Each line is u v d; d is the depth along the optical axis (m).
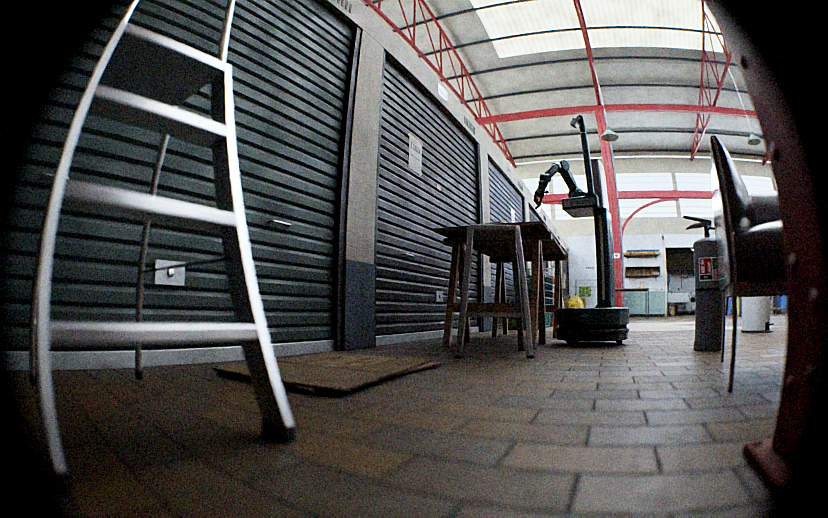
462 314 1.890
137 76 0.609
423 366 1.471
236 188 0.665
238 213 0.655
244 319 0.639
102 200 0.400
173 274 1.247
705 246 1.645
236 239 0.648
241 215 0.660
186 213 0.546
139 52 0.523
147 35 0.486
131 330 0.406
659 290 10.786
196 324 0.546
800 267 0.286
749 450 0.350
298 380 1.050
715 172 0.807
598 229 2.368
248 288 0.631
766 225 0.700
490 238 2.141
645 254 11.310
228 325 0.569
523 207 6.407
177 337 0.475
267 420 0.620
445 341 2.499
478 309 2.459
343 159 2.149
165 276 1.223
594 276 12.437
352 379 1.113
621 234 11.034
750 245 0.717
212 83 0.727
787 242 0.322
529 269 5.664
